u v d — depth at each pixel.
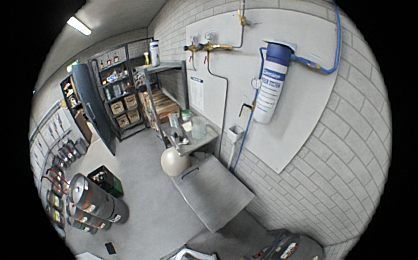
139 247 0.688
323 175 0.340
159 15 0.863
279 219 0.732
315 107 0.300
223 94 0.724
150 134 2.297
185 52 0.860
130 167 1.629
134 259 0.504
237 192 0.757
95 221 0.534
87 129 1.945
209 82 0.780
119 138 1.994
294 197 0.541
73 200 0.322
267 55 0.295
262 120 0.449
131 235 0.790
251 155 0.776
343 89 0.167
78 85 0.683
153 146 2.040
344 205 0.185
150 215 1.097
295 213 0.552
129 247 0.631
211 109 0.914
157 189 1.411
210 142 1.055
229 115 0.769
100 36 0.692
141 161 1.754
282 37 0.263
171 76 1.354
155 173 1.610
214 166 0.934
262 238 0.886
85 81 0.907
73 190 0.392
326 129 0.293
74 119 1.258
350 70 0.101
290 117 0.421
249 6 0.258
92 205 0.480
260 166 0.738
